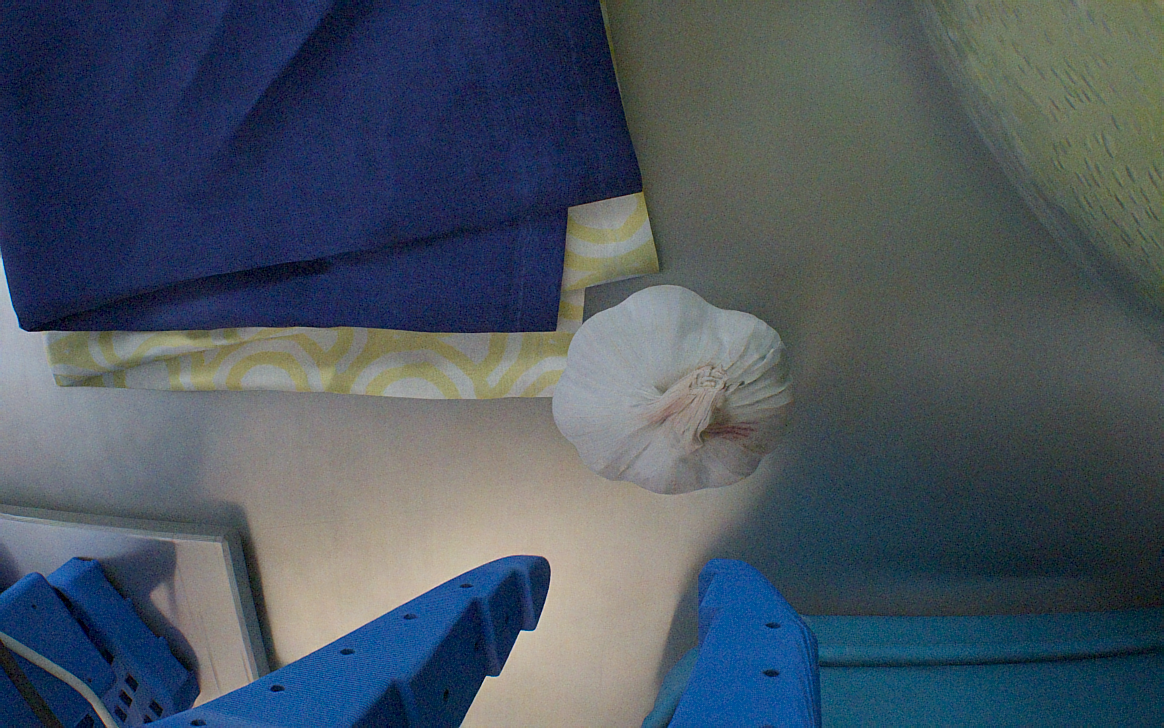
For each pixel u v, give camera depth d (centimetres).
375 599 22.5
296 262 19.3
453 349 20.1
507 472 21.3
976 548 21.1
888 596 21.5
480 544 21.9
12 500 22.8
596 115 18.4
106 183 19.0
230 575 21.3
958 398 20.1
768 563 21.5
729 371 16.4
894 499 20.9
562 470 21.2
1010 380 19.9
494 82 18.0
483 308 19.3
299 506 22.0
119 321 19.9
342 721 7.3
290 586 22.6
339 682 8.1
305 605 22.7
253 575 22.6
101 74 18.4
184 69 18.3
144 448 21.9
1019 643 18.4
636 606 22.0
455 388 20.2
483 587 10.3
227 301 19.3
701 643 9.7
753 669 8.1
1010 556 21.1
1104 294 19.2
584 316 20.2
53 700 16.4
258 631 22.6
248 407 21.4
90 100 18.5
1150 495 20.4
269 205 18.9
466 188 18.6
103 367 20.3
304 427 21.4
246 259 18.8
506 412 20.9
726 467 17.0
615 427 16.6
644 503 21.3
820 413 20.4
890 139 18.7
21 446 22.2
